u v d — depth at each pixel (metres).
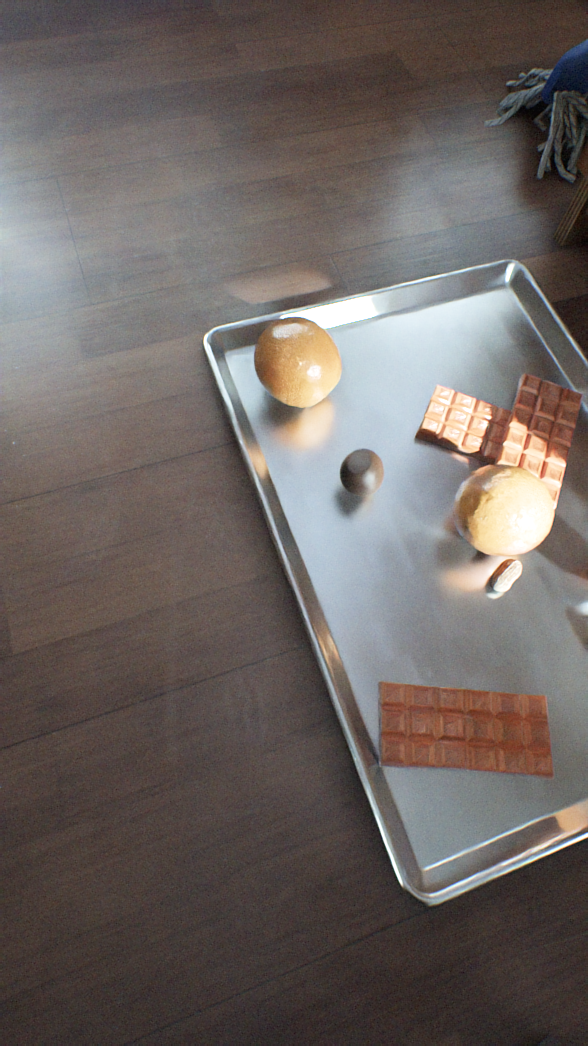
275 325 0.539
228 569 0.517
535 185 0.744
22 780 0.442
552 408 0.578
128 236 0.669
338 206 0.708
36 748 0.451
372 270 0.670
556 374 0.624
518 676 0.494
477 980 0.409
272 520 0.517
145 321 0.622
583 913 0.429
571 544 0.546
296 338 0.527
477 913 0.425
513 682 0.492
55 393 0.580
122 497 0.539
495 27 0.881
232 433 0.573
